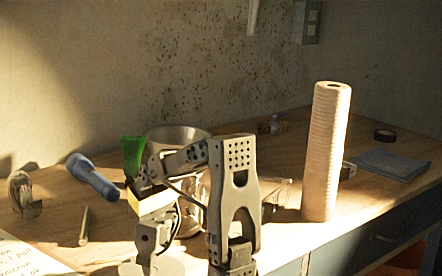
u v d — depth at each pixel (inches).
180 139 55.49
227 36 62.06
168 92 58.58
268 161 55.97
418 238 59.78
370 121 71.01
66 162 48.96
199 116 62.65
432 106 103.19
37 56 47.27
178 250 39.20
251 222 27.77
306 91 74.86
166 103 58.83
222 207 26.54
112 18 51.32
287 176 52.87
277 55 68.75
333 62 77.25
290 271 43.61
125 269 35.47
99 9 50.10
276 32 67.42
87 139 53.32
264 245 40.12
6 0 43.88
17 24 45.16
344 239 48.15
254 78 67.07
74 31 49.02
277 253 40.06
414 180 54.25
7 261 36.08
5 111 46.69
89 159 53.17
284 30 68.32
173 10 55.90
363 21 79.55
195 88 61.03
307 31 68.86
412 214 56.78
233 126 65.06
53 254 37.45
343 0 74.86
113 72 53.17
